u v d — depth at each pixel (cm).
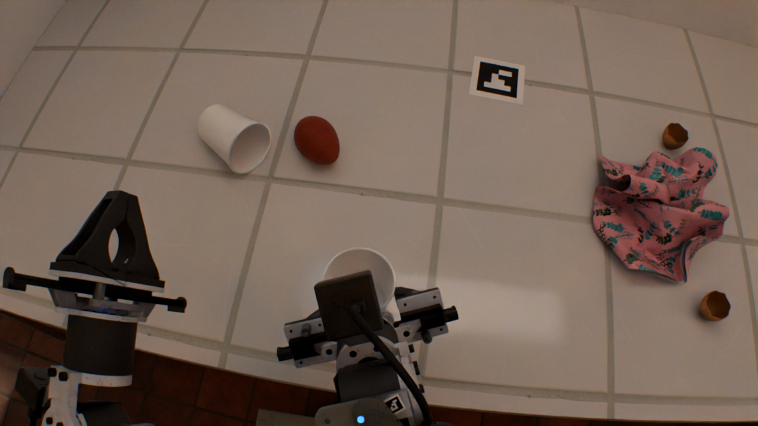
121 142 72.5
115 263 36.7
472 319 58.8
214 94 76.6
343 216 65.8
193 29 84.5
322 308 33.7
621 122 73.0
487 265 62.2
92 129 74.0
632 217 64.6
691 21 82.5
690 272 60.7
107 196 35.9
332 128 67.1
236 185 68.3
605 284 60.4
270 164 69.9
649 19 85.0
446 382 55.3
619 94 75.9
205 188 68.2
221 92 76.7
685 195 64.1
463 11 85.2
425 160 69.8
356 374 32.7
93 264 32.5
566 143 71.1
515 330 58.0
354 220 65.5
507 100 75.0
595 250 62.8
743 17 77.9
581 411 52.9
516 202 66.4
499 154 70.2
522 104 74.6
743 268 60.6
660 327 57.3
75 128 74.3
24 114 76.4
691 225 57.3
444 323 45.2
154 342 57.6
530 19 84.4
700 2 78.1
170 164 70.3
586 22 84.4
